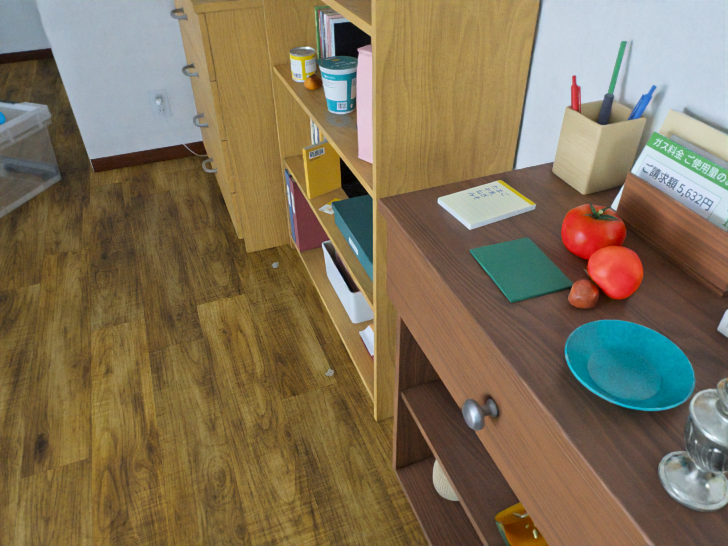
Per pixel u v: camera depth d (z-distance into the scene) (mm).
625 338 545
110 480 1280
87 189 2321
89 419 1413
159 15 2187
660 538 406
